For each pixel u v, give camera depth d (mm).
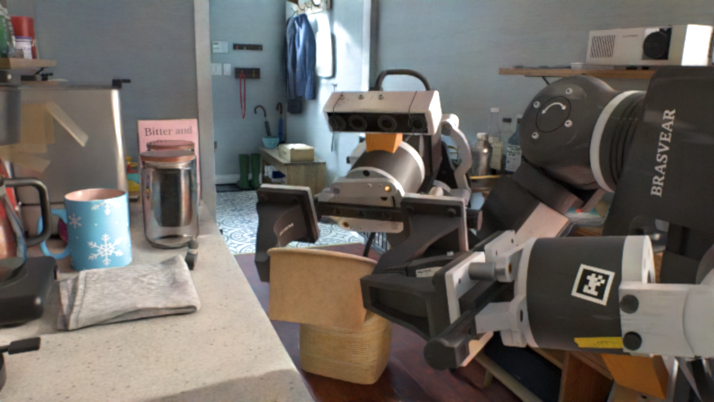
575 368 1765
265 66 5840
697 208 426
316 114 5060
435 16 3017
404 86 3410
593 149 516
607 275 248
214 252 1033
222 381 612
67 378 610
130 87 3255
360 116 436
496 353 2148
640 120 462
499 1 2496
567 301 255
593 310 249
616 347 252
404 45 3375
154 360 652
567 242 272
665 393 257
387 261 351
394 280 307
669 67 442
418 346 2584
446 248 385
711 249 257
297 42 5033
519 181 584
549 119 557
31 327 725
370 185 415
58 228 1026
